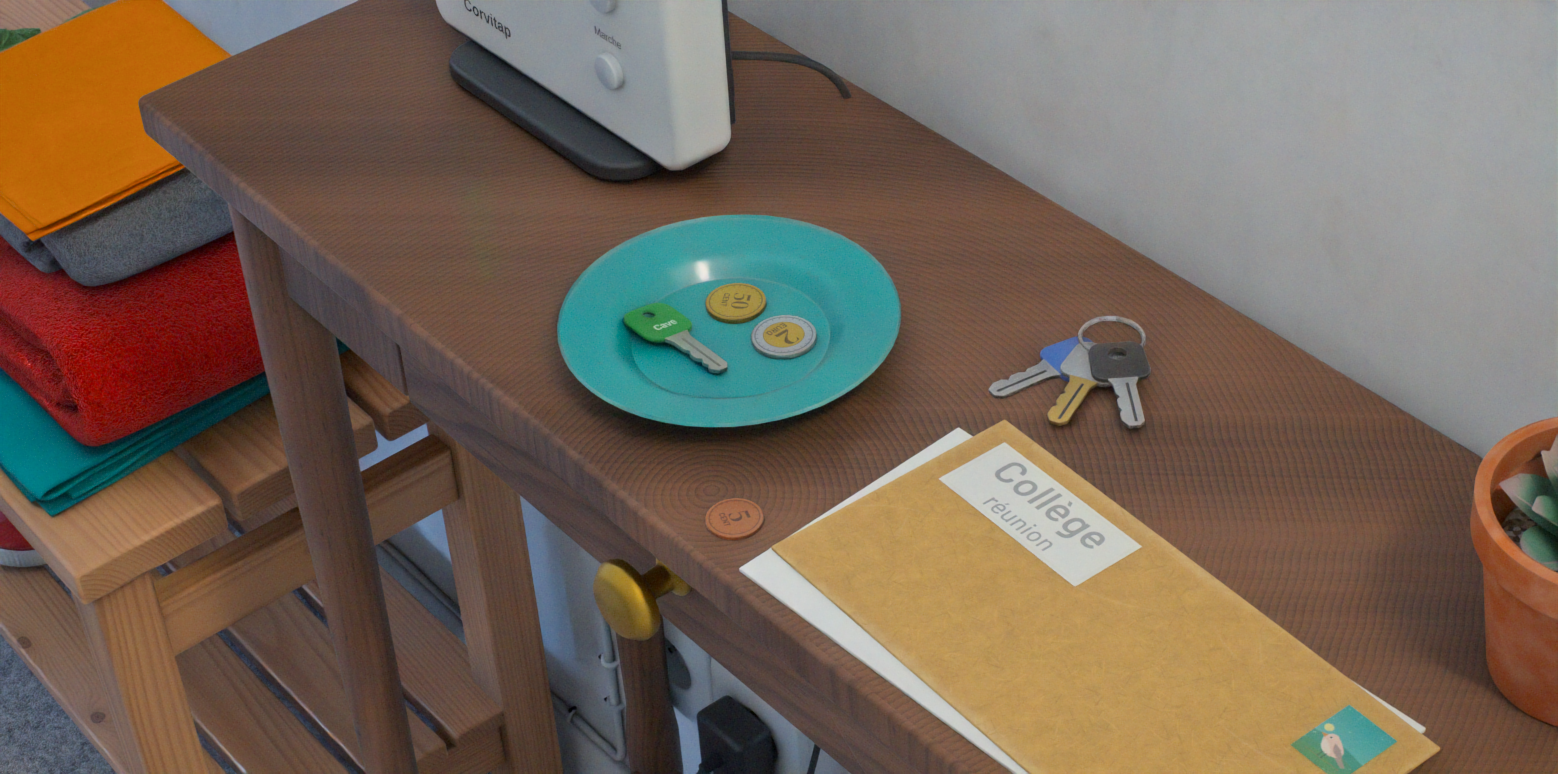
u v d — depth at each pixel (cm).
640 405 95.8
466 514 163.7
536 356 101.0
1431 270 94.1
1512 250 90.3
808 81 115.7
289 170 112.4
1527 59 85.6
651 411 95.5
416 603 183.6
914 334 100.8
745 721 148.7
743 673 98.7
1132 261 103.9
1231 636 86.5
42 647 181.8
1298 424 95.4
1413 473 92.9
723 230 104.4
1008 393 97.4
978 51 110.3
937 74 113.5
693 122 106.5
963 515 92.0
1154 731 83.3
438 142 113.5
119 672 149.7
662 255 103.4
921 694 85.4
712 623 98.9
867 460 95.1
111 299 145.4
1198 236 104.1
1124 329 100.4
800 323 100.6
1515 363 92.7
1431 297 94.7
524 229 107.8
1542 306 90.3
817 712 95.0
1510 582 79.0
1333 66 93.4
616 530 102.1
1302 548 90.1
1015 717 84.1
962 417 96.7
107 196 143.1
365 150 113.3
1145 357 97.9
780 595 89.5
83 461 146.9
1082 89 105.8
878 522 91.9
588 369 97.7
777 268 103.1
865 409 97.4
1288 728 83.0
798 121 113.2
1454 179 91.0
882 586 89.3
